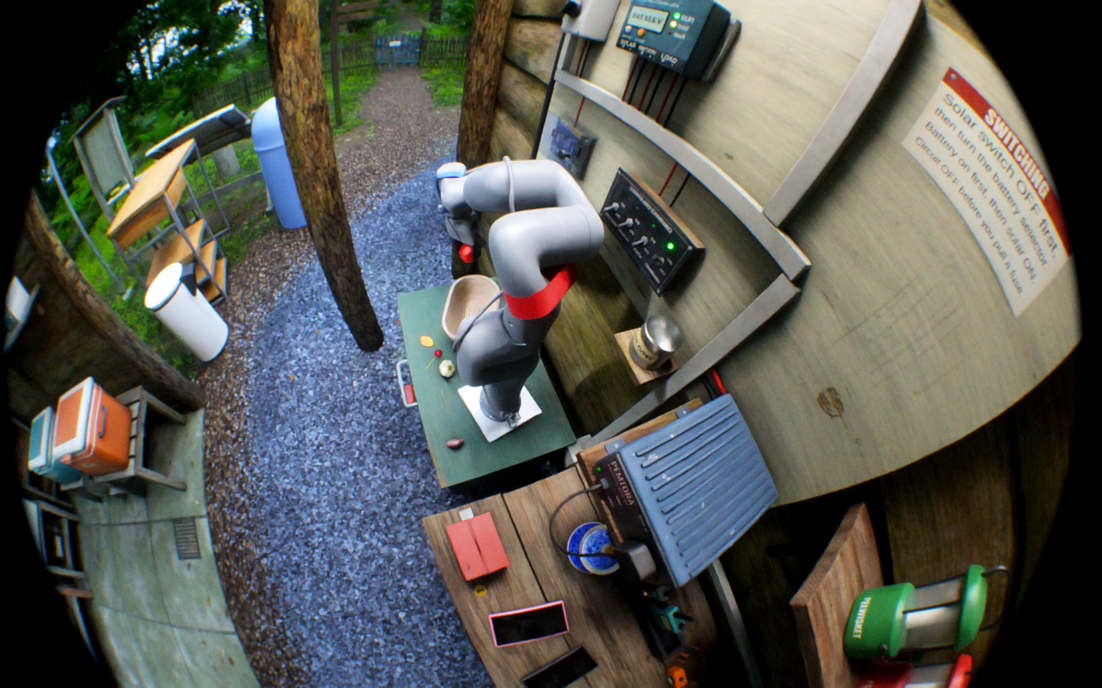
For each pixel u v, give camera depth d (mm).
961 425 96
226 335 1262
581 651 432
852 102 119
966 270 79
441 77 4820
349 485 1166
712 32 199
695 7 181
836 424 253
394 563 1059
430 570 1078
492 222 1375
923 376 144
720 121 287
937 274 113
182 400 899
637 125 394
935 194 88
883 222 156
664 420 429
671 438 323
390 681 734
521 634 436
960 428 97
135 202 478
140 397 595
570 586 513
